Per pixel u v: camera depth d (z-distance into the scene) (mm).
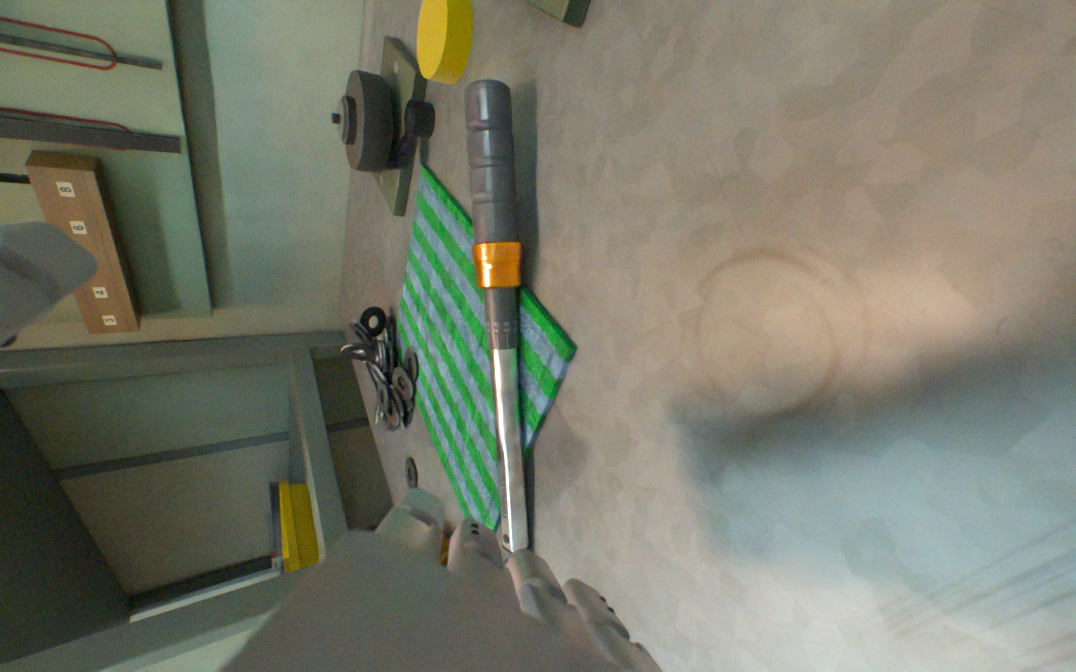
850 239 122
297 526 623
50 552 712
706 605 171
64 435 718
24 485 651
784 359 139
